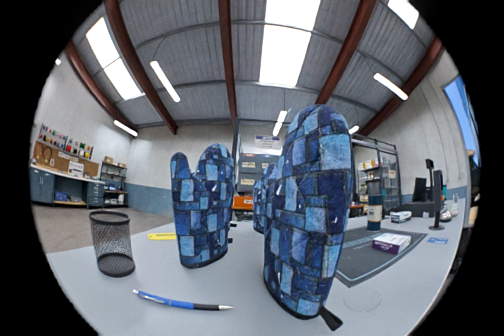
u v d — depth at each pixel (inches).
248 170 85.93
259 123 169.15
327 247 3.93
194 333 2.30
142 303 2.77
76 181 61.70
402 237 7.36
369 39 47.27
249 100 140.42
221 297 5.30
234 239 16.21
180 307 3.63
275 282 5.69
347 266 7.63
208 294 5.37
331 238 3.96
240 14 53.01
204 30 63.00
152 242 10.35
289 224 5.64
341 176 4.01
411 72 47.59
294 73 103.19
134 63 64.83
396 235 8.52
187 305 3.80
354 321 2.24
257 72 106.07
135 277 4.43
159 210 153.71
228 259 10.45
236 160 95.81
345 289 5.03
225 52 73.05
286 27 58.88
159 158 166.86
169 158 167.48
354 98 115.00
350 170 4.01
